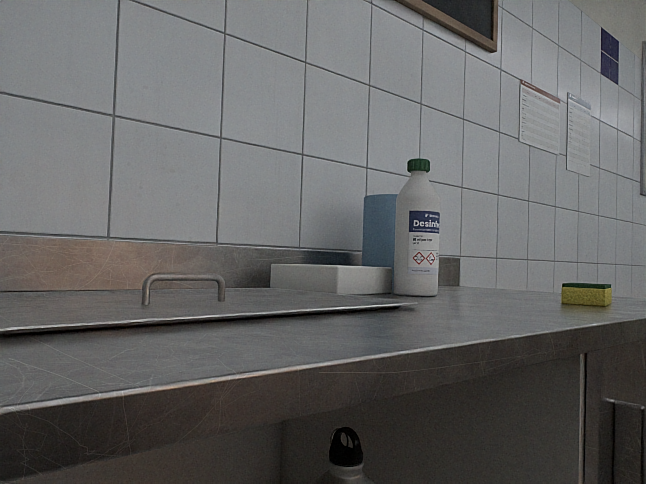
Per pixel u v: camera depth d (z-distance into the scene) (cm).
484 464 72.4
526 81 177.5
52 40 79.4
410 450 82.0
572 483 63.6
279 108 108.0
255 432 102.3
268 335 40.0
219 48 98.6
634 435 63.3
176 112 92.8
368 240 109.7
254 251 101.2
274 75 107.2
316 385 29.9
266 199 105.8
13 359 28.1
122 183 86.5
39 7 78.3
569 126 198.8
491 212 162.6
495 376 71.8
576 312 70.3
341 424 93.7
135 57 87.9
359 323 49.7
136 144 88.0
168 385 24.0
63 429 21.0
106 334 37.9
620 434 64.5
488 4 159.3
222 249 96.5
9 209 75.6
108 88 85.0
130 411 22.8
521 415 68.8
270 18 106.5
